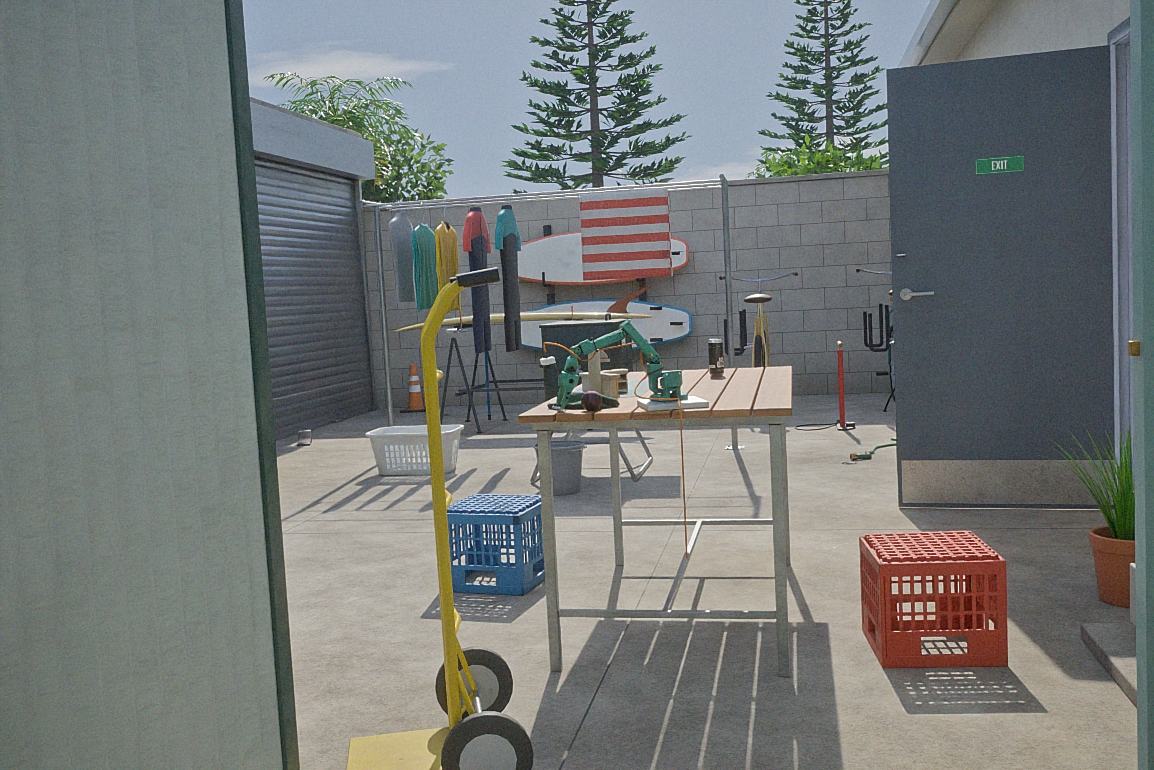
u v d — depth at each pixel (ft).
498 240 23.494
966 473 16.443
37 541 4.894
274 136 28.814
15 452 4.817
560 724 9.139
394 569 14.694
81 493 5.187
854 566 13.619
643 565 14.211
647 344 9.999
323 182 33.483
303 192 32.132
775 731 8.768
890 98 16.272
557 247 34.447
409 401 35.161
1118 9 15.228
